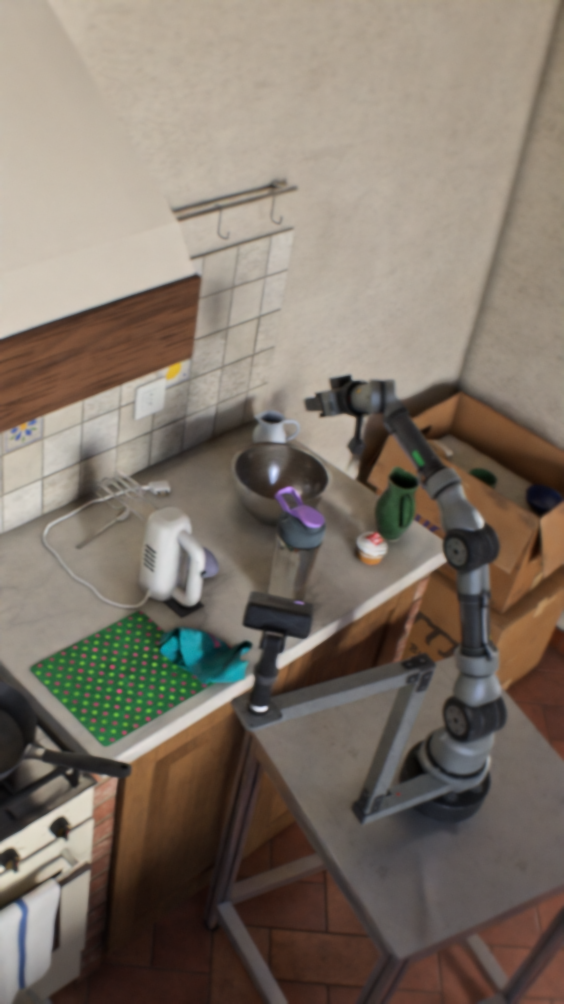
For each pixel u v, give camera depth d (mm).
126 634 2070
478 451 3161
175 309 1366
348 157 2297
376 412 1833
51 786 1849
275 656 1405
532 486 2945
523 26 2428
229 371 2457
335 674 2345
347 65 2115
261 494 2403
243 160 2089
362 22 2065
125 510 2332
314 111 2136
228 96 1957
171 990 2477
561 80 2567
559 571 3081
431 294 2877
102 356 1328
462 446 3154
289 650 2070
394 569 2265
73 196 1213
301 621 1411
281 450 2378
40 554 2224
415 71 2268
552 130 2655
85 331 1282
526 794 1991
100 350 1319
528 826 1936
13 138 1144
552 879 1851
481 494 2786
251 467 2384
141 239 1290
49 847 1894
